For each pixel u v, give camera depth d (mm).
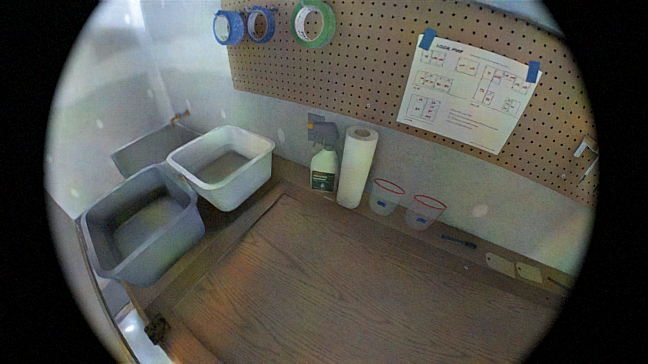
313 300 371
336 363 279
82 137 761
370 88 466
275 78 598
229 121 922
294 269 423
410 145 522
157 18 754
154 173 545
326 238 492
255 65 606
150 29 842
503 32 252
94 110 786
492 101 332
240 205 625
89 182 863
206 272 390
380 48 398
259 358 276
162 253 388
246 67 631
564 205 339
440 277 409
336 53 456
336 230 513
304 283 399
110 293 921
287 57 531
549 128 283
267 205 563
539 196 378
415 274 419
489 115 350
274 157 852
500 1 210
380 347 300
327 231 510
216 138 745
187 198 484
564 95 233
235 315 332
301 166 810
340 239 492
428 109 420
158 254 377
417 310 353
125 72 881
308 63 510
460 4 267
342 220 535
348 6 373
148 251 347
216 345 282
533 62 245
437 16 302
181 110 1164
